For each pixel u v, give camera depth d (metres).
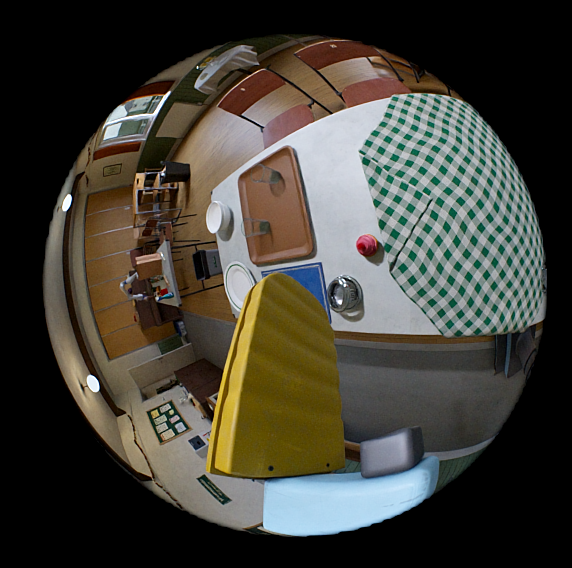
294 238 0.665
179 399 2.764
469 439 0.688
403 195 0.409
